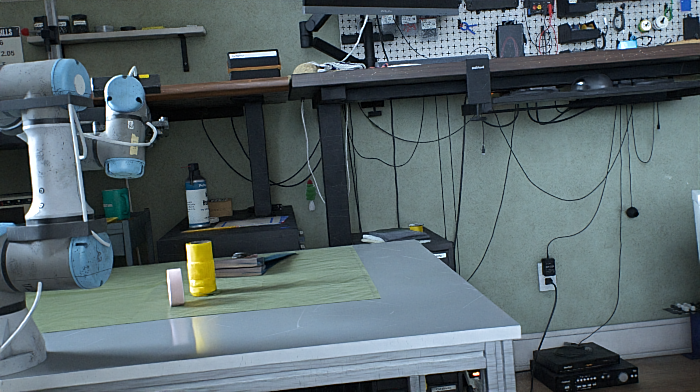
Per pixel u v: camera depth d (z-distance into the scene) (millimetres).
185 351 1081
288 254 1853
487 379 1086
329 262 1738
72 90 1025
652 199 3047
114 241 2110
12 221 2307
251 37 2837
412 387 1976
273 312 1279
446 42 2892
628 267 3058
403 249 1844
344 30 2849
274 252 2073
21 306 1082
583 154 3004
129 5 2783
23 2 2745
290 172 2889
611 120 3006
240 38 2833
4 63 2751
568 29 2827
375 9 2433
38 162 1027
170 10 2799
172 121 2685
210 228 2182
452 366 1080
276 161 2881
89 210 1054
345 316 1208
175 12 2802
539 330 3039
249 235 2063
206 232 2152
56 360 1094
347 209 2449
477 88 2169
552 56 2190
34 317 1405
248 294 1446
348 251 1879
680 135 3039
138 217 2264
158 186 2842
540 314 3035
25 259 1023
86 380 1030
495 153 2967
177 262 1935
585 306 3052
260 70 2467
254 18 2833
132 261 2120
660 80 2257
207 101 2330
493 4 2868
